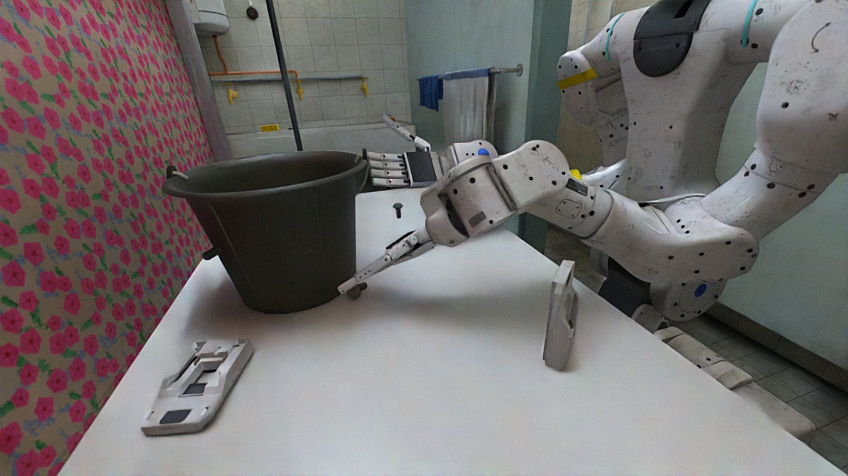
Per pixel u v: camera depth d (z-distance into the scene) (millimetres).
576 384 428
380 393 429
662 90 562
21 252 358
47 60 440
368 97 2369
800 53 372
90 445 383
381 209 1074
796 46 375
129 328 507
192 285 696
